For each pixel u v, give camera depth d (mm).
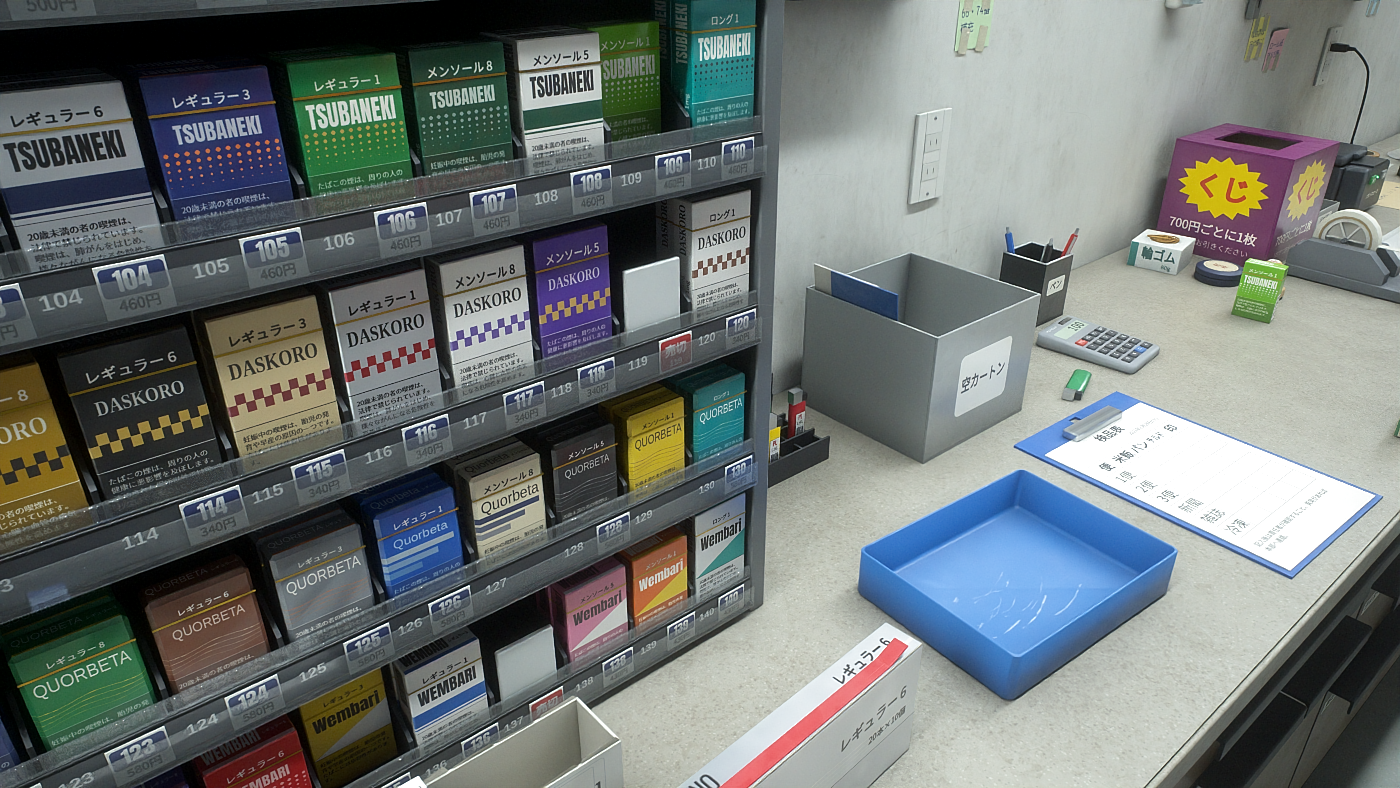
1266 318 1487
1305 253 1643
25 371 441
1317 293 1601
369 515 598
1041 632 862
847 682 662
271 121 473
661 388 748
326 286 529
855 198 1244
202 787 605
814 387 1223
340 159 501
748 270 732
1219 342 1425
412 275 551
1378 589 1279
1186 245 1677
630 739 756
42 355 687
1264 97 1985
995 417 1196
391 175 522
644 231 832
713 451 779
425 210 535
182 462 503
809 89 1120
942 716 778
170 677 542
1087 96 1529
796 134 1132
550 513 690
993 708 786
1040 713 781
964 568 943
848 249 1271
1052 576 933
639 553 773
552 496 690
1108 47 1518
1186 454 1133
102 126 427
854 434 1180
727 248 709
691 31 619
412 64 508
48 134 416
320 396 540
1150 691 803
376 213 518
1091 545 971
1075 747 750
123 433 479
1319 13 2018
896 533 917
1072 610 889
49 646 493
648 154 626
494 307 595
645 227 829
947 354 1069
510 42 548
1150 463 1115
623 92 628
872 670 672
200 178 461
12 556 462
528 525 677
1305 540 984
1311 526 1006
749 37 652
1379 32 2293
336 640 602
